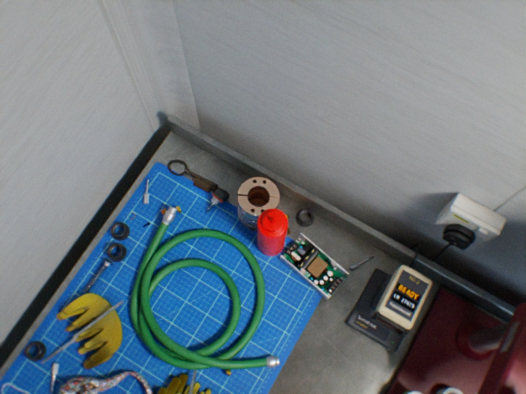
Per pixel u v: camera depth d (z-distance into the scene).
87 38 0.895
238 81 1.030
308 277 1.166
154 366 1.113
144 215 1.209
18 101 0.821
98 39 0.924
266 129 1.149
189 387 1.083
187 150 1.260
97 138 1.095
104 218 1.327
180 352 1.075
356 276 1.178
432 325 1.127
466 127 0.772
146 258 1.163
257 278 1.155
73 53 0.882
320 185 1.254
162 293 1.158
